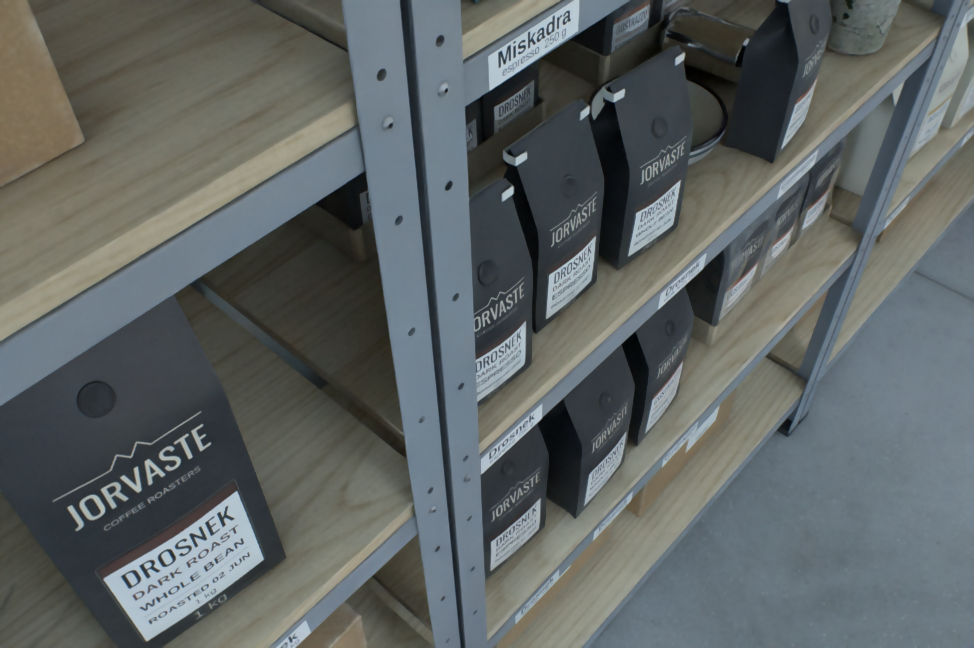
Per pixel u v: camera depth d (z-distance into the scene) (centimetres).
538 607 154.0
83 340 43.0
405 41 49.6
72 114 45.2
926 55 127.9
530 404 86.5
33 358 41.4
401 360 64.2
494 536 109.7
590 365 92.3
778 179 107.6
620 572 160.9
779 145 106.0
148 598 65.1
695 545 180.6
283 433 83.6
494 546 111.4
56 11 55.2
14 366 40.9
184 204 43.7
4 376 40.7
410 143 53.0
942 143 174.0
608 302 93.6
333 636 91.7
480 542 93.1
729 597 173.4
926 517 183.8
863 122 155.3
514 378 87.3
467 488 83.8
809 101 107.6
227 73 50.5
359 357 89.4
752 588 174.5
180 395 57.2
